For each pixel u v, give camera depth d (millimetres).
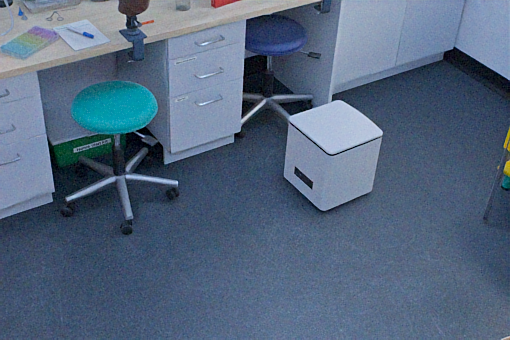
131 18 2922
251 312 2879
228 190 3446
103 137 3542
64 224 3214
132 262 3057
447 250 3204
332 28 3652
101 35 2968
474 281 3067
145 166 3537
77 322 2799
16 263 3020
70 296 2897
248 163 3613
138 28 3019
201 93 3369
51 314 2823
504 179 3527
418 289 3017
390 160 3688
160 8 3194
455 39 4415
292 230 3255
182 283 2979
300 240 3208
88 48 2897
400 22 4024
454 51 4447
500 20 4090
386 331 2838
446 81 4310
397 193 3490
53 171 3492
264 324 2836
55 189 3392
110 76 3782
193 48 3203
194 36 3170
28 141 3009
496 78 4236
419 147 3786
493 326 2883
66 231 3180
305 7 3790
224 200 3389
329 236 3236
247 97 3877
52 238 3143
